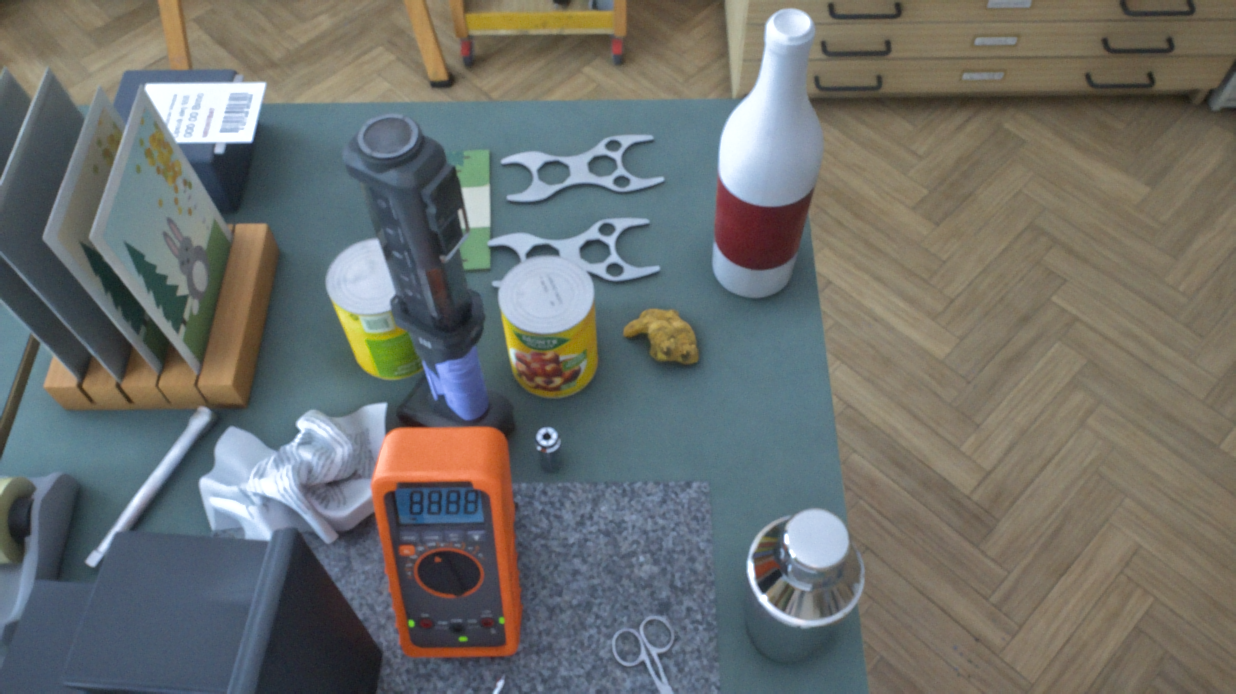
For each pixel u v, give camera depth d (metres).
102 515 0.849
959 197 2.006
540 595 0.810
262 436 0.886
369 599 0.809
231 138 0.963
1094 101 2.136
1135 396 1.773
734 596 0.809
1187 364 1.805
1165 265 1.917
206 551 0.607
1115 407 1.762
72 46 2.246
